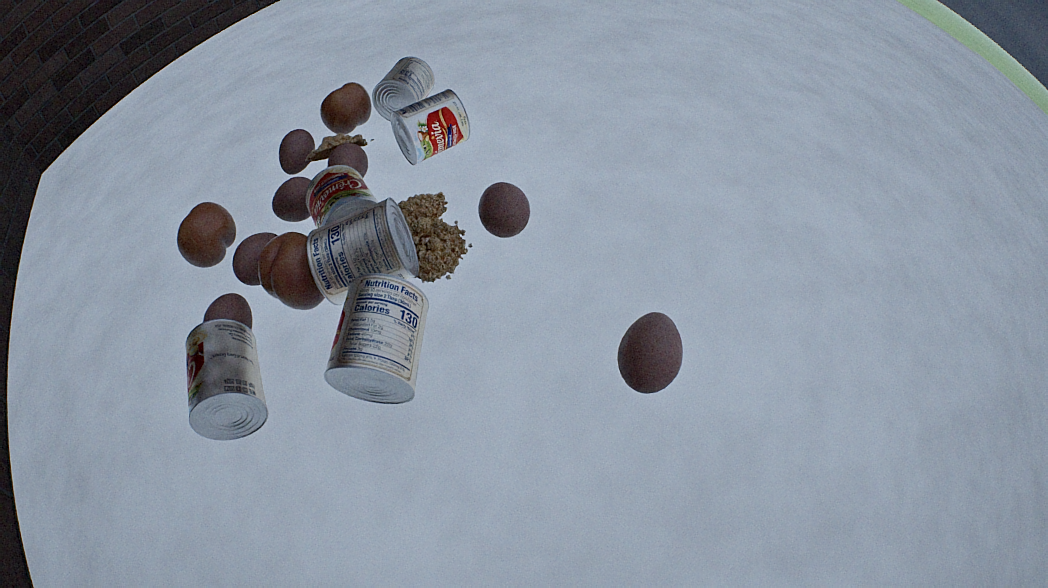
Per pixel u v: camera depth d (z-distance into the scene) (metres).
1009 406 0.283
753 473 0.304
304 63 0.837
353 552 0.276
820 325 0.385
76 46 0.730
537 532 0.289
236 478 0.305
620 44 0.799
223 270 0.454
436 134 0.509
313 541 0.279
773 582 0.246
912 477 0.272
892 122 0.688
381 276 0.337
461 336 0.394
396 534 0.287
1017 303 0.377
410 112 0.492
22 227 0.579
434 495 0.307
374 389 0.332
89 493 0.264
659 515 0.292
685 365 0.368
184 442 0.320
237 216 0.514
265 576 0.255
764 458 0.310
